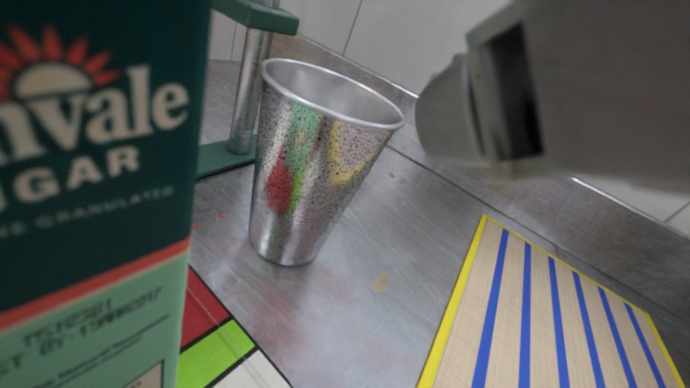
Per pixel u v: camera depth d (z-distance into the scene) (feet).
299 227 0.614
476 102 0.172
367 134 0.487
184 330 0.508
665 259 1.189
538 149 0.167
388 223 1.013
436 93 0.200
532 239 1.330
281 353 0.543
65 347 0.168
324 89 0.684
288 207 0.580
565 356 0.788
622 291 1.241
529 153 0.167
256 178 0.606
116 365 0.214
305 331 0.594
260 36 0.789
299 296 0.654
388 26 1.472
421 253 0.944
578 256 1.339
